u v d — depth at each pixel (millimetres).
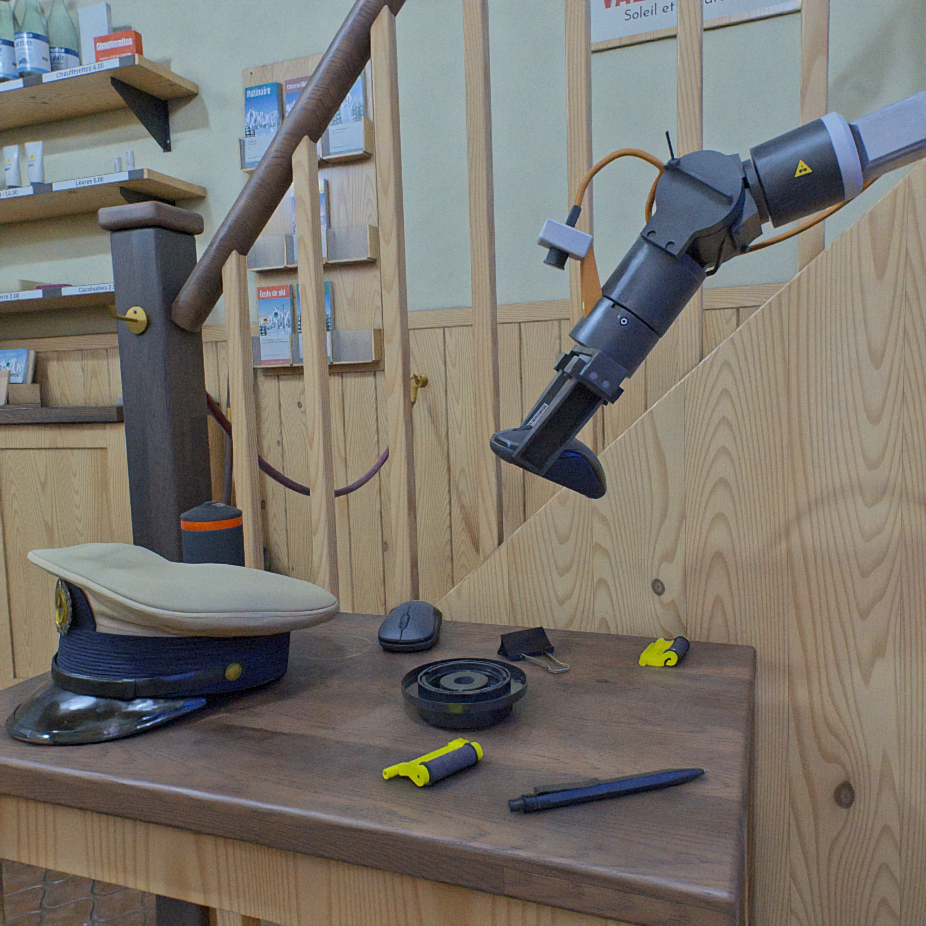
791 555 817
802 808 838
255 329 2196
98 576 618
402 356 962
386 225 951
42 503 2080
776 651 832
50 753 616
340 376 2119
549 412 553
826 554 805
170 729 651
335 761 583
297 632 899
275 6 2087
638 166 1796
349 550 2161
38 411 2009
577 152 862
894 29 1598
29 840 644
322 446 1013
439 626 865
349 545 2160
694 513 848
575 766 563
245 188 1010
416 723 643
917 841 801
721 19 1696
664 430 851
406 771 548
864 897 824
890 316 765
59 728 633
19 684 769
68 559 638
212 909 1143
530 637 803
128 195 2115
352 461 2130
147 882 603
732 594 842
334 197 2064
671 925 433
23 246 2481
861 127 524
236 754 601
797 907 849
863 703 806
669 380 1811
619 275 578
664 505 859
